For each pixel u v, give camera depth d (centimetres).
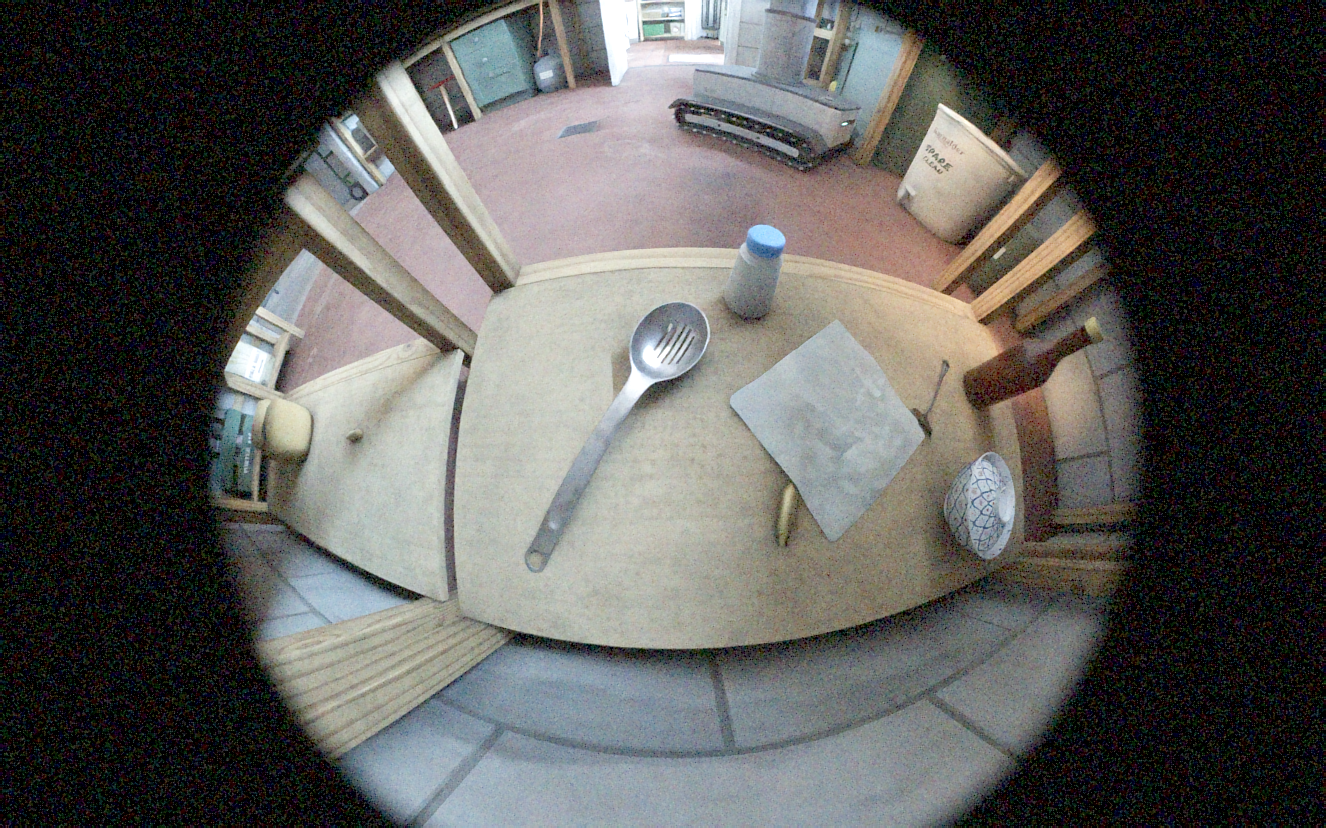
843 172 61.5
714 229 53.4
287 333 47.8
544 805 8.6
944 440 29.9
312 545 42.9
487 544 28.5
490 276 32.1
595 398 31.5
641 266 35.0
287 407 26.1
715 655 36.5
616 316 33.4
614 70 74.8
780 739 17.0
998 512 19.0
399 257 58.8
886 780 8.1
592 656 34.7
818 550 28.0
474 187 63.9
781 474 29.6
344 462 32.7
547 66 70.9
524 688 23.8
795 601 27.0
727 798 10.7
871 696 19.5
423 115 8.5
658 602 27.4
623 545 28.5
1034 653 10.6
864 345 32.5
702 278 34.4
